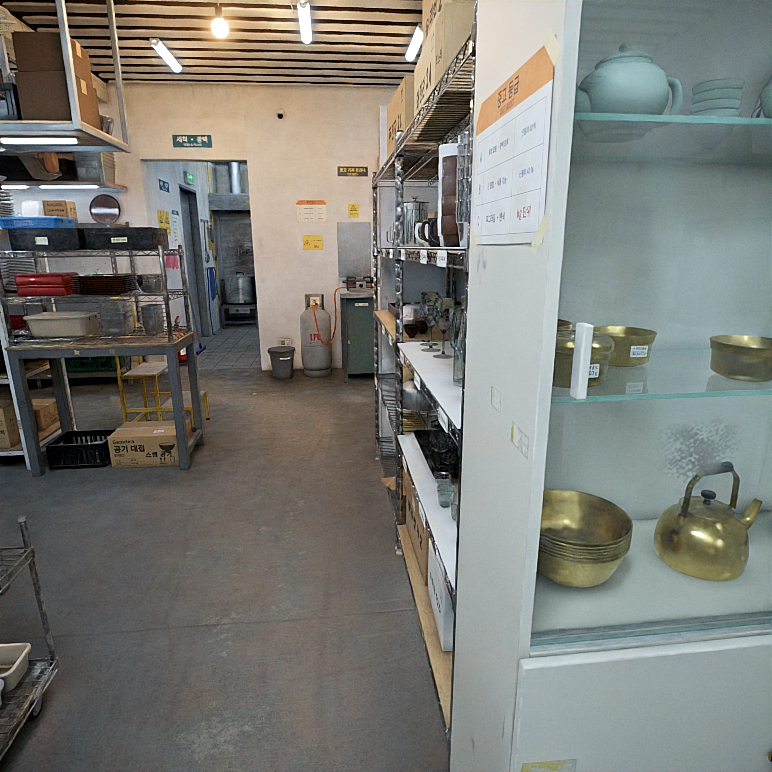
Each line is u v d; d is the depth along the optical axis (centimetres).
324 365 514.0
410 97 184.6
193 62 416.4
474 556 92.5
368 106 492.5
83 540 230.9
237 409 417.7
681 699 74.4
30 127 241.2
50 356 279.0
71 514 253.6
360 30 358.1
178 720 142.1
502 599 77.3
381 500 266.2
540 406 61.8
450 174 120.6
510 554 73.0
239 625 178.4
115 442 302.4
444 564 120.4
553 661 70.7
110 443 302.2
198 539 231.5
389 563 213.1
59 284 276.6
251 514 253.0
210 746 134.6
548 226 56.7
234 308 827.3
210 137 485.0
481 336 83.6
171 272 586.8
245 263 875.5
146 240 274.3
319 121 491.6
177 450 307.6
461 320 208.0
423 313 235.1
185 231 689.3
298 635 173.6
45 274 274.3
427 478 165.3
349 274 532.1
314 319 498.7
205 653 166.0
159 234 284.2
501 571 77.3
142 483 287.0
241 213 853.2
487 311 79.9
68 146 294.7
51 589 197.4
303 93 483.8
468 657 99.3
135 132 477.7
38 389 481.6
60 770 128.0
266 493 274.6
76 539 231.7
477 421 87.7
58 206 450.0
